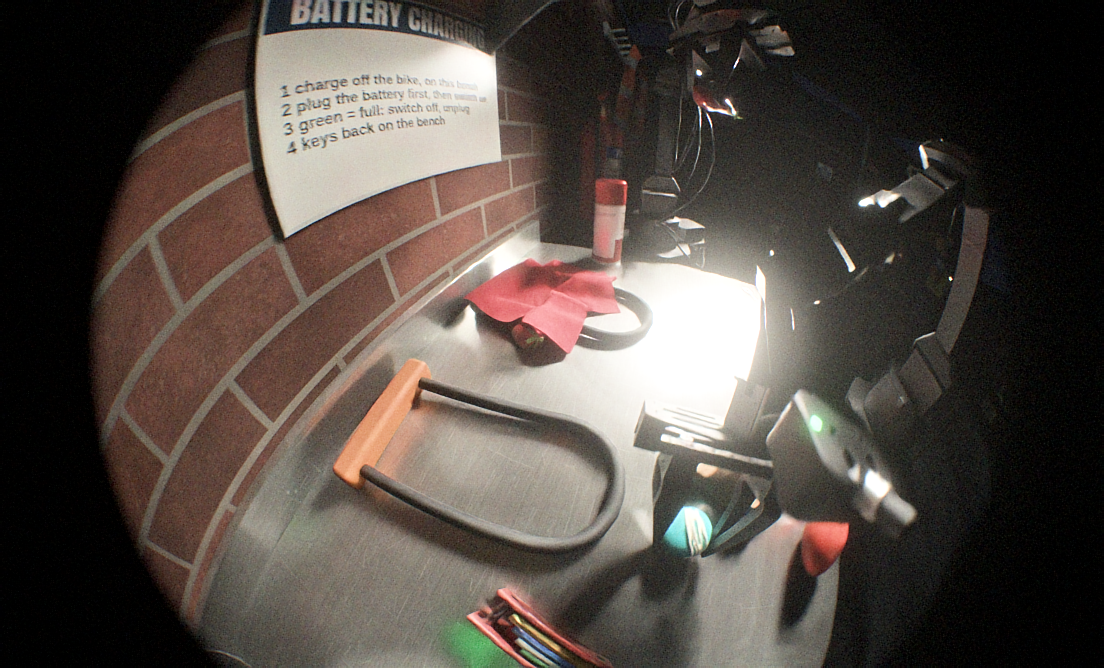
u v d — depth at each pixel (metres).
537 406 0.285
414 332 0.328
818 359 0.098
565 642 0.100
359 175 0.192
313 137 0.123
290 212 0.138
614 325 0.387
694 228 0.624
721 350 0.342
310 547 0.138
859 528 0.525
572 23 0.412
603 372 0.319
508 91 0.354
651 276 0.506
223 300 0.099
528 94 0.412
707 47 0.127
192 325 0.070
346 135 0.154
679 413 0.162
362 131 0.168
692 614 0.118
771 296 0.118
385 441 0.234
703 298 0.447
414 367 0.287
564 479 0.223
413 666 0.080
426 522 0.186
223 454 0.097
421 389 0.291
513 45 0.293
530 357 0.341
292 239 0.153
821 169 1.933
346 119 0.144
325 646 0.062
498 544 0.177
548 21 0.326
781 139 2.024
